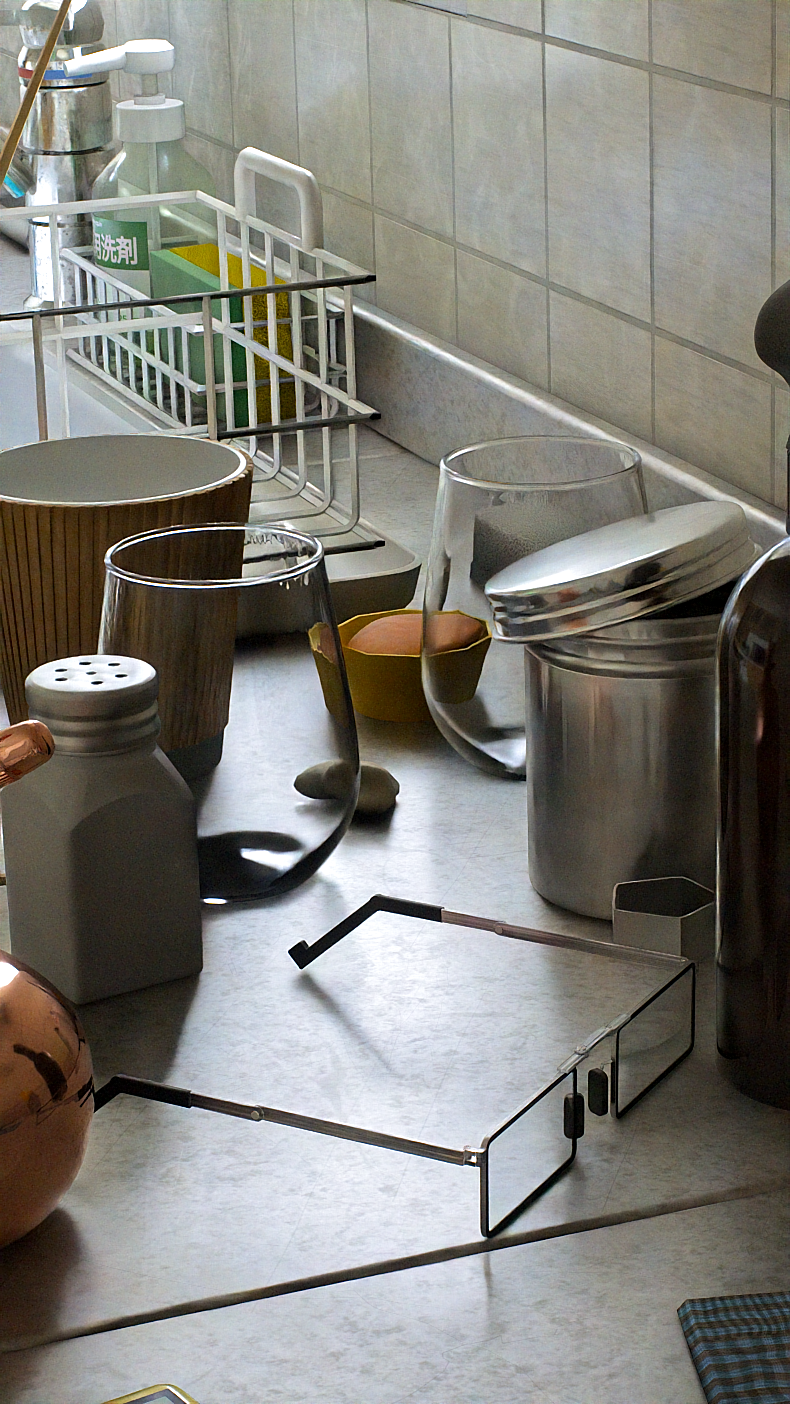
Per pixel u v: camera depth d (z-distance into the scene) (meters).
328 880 1.119
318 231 1.409
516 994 1.025
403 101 1.630
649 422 1.420
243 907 1.099
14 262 2.157
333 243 1.751
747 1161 0.913
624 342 1.432
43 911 1.031
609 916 1.075
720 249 1.335
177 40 1.948
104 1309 0.846
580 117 1.441
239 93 1.858
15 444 1.936
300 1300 0.847
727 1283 0.848
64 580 1.163
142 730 1.017
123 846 1.019
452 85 1.570
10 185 1.966
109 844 1.016
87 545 1.156
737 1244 0.868
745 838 0.924
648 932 1.038
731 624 0.917
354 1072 0.975
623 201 1.413
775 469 1.318
